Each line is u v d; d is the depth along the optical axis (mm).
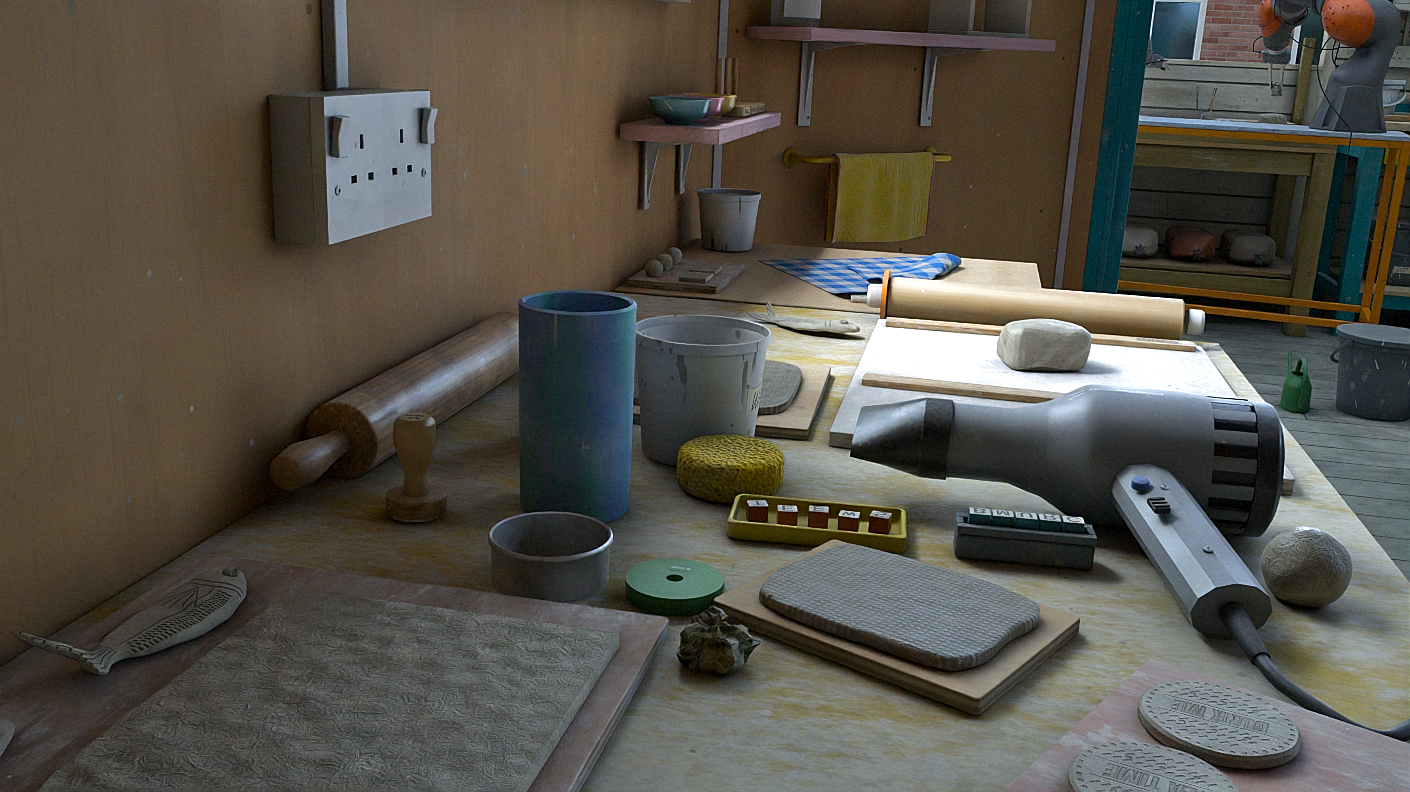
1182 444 744
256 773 464
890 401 1011
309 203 750
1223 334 5026
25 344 567
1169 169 5599
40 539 589
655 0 1552
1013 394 1025
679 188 1741
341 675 537
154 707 505
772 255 1766
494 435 923
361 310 879
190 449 698
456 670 545
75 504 610
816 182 2083
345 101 756
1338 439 3663
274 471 747
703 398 847
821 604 627
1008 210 2335
